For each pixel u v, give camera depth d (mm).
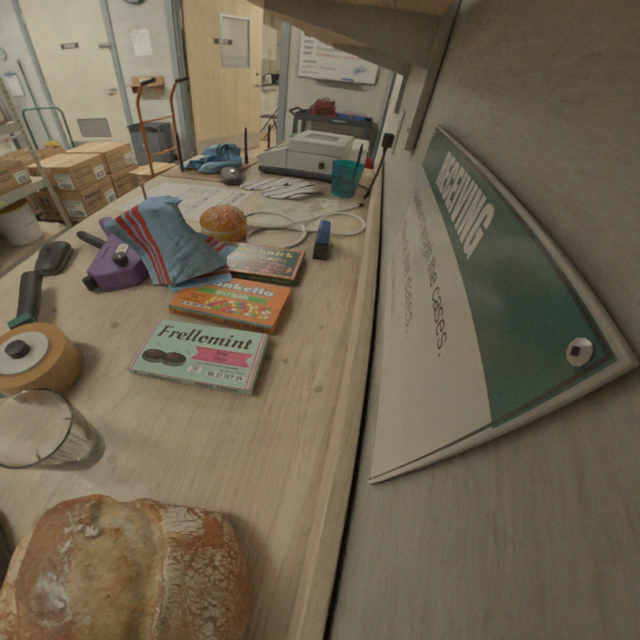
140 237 399
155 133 2887
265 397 354
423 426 131
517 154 103
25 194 1528
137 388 342
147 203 371
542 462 62
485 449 87
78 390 328
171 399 338
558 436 60
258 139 3941
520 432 74
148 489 262
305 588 177
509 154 110
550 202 81
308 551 220
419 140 335
